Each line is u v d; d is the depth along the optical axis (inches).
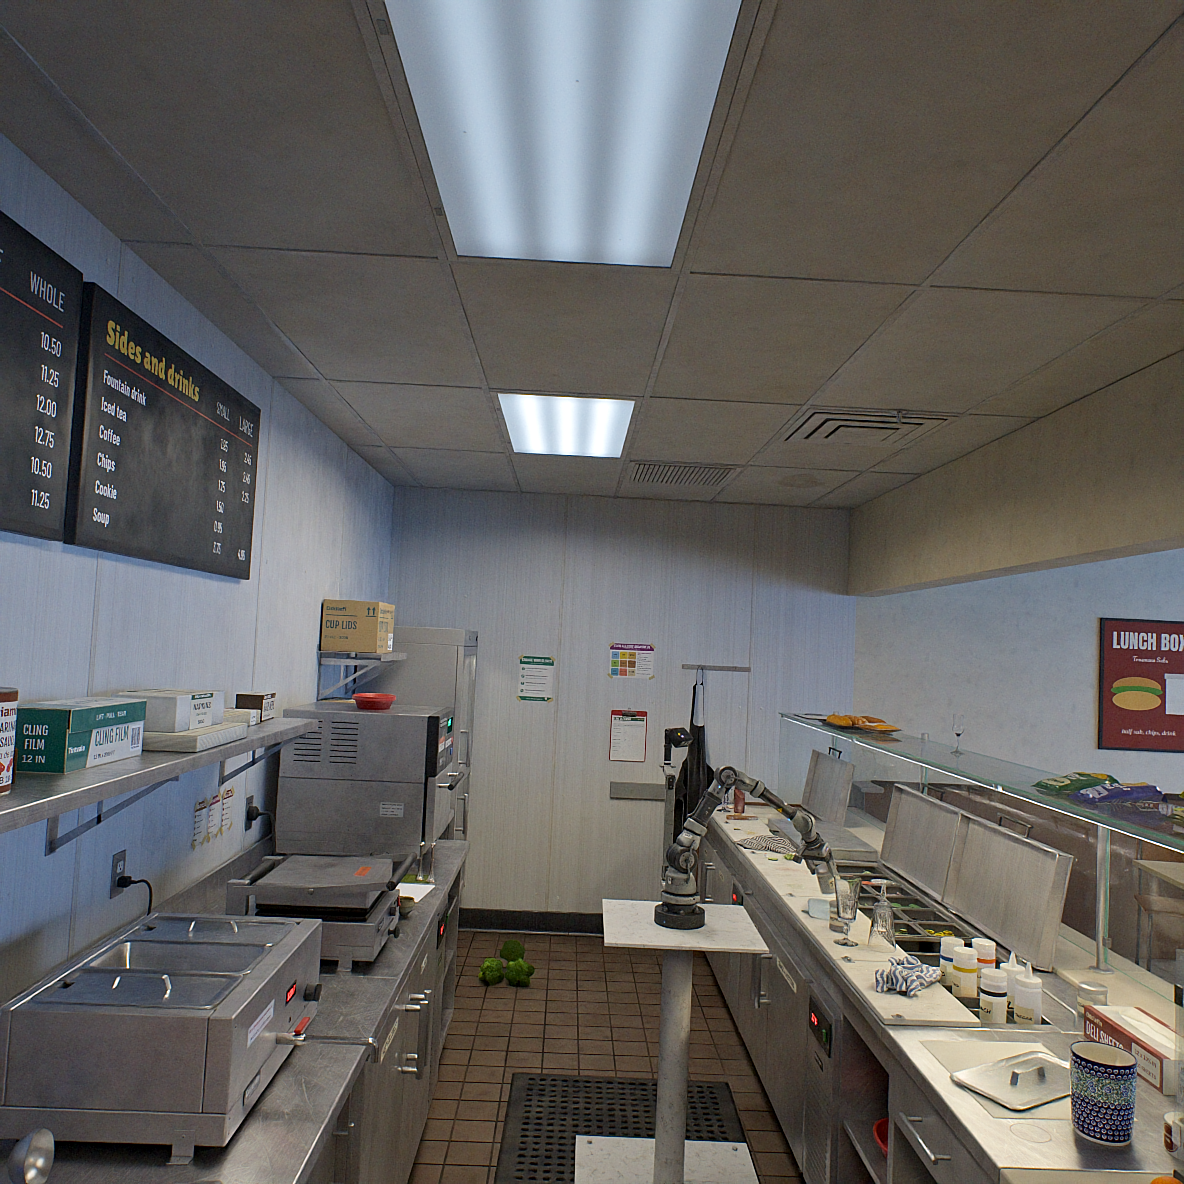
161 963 79.27
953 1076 82.07
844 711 241.19
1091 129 67.24
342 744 147.69
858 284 96.51
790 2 55.64
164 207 86.34
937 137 69.19
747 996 160.72
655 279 98.23
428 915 123.61
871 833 193.67
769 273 95.30
